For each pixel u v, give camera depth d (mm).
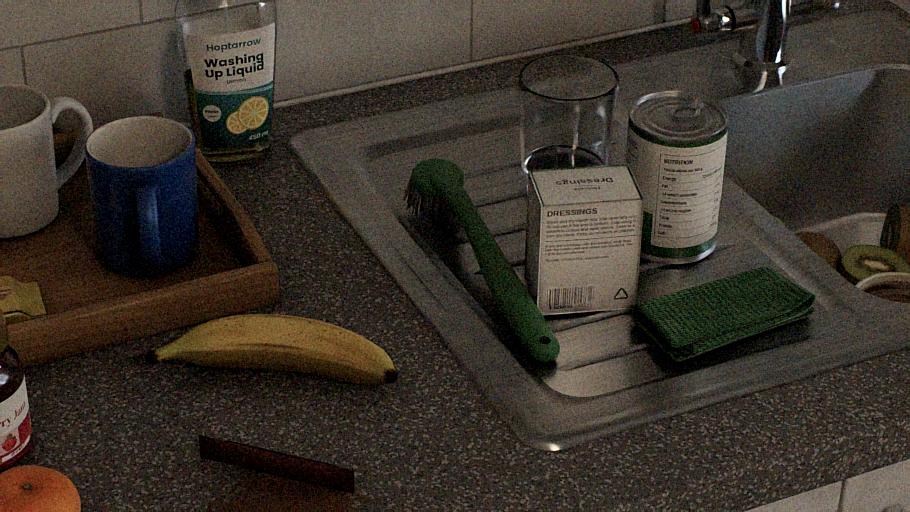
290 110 1666
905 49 1774
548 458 1270
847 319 1406
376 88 1702
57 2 1536
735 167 1726
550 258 1385
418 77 1717
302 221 1514
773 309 1399
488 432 1292
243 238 1426
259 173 1575
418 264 1460
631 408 1312
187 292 1376
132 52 1587
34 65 1555
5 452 1240
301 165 1587
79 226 1487
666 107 1459
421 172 1514
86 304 1398
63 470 1253
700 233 1463
